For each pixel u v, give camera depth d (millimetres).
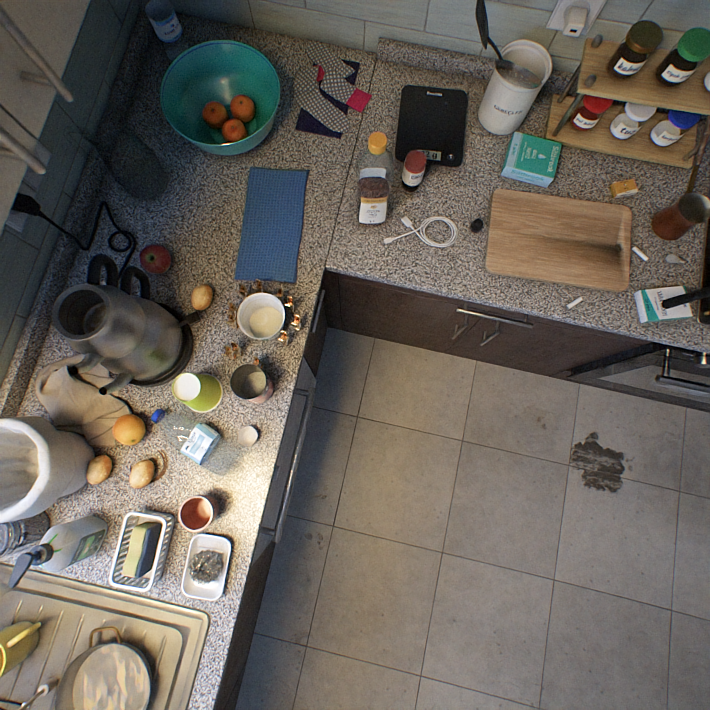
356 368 1955
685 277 1083
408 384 1942
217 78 1141
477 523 1835
